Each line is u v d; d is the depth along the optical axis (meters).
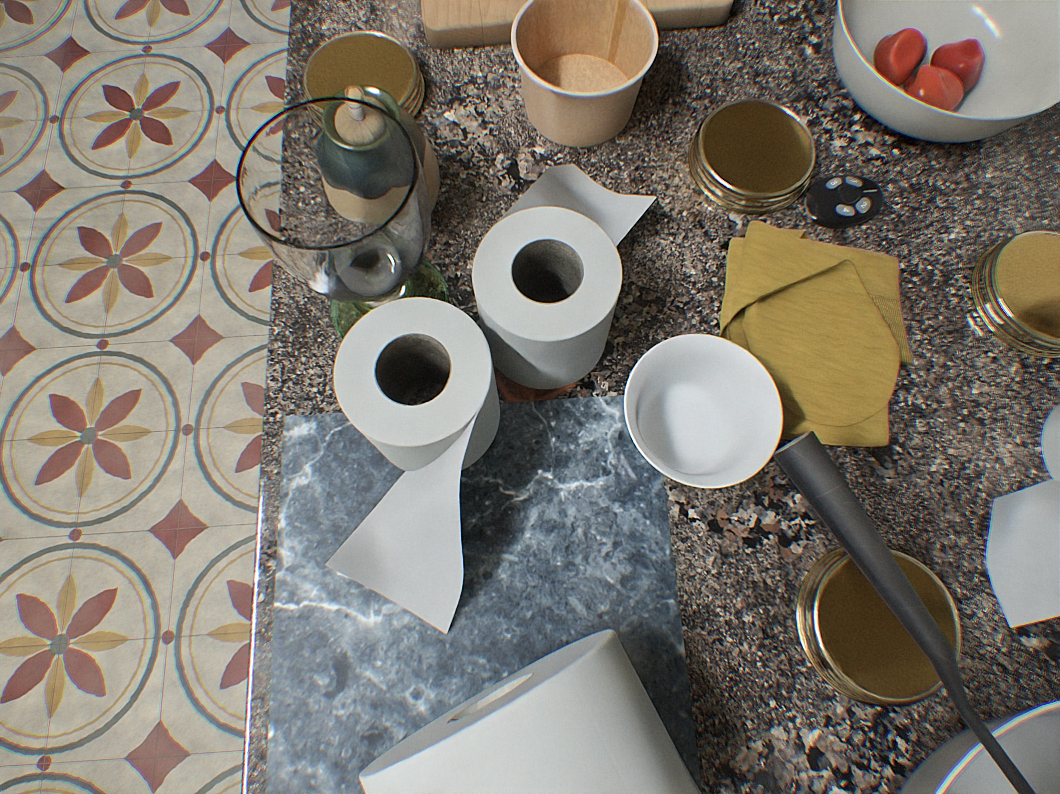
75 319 1.426
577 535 0.399
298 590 0.388
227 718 1.188
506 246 0.366
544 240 0.368
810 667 0.379
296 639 0.380
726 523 0.404
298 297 0.448
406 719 0.368
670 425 0.410
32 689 1.200
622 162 0.483
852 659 0.364
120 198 1.520
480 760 0.246
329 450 0.414
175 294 1.446
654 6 0.501
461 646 0.380
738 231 0.466
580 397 0.428
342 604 0.386
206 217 1.506
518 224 0.370
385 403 0.337
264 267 1.468
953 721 0.370
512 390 0.429
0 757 1.165
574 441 0.417
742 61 0.513
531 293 0.426
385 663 0.376
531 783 0.244
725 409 0.407
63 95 1.609
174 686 1.204
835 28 0.460
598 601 0.388
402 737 0.365
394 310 0.353
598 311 0.354
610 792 0.250
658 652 0.379
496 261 0.363
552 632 0.382
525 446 0.416
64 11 1.691
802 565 0.396
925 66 0.471
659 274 0.455
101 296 1.443
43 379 1.383
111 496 1.309
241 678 1.209
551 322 0.352
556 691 0.260
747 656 0.380
